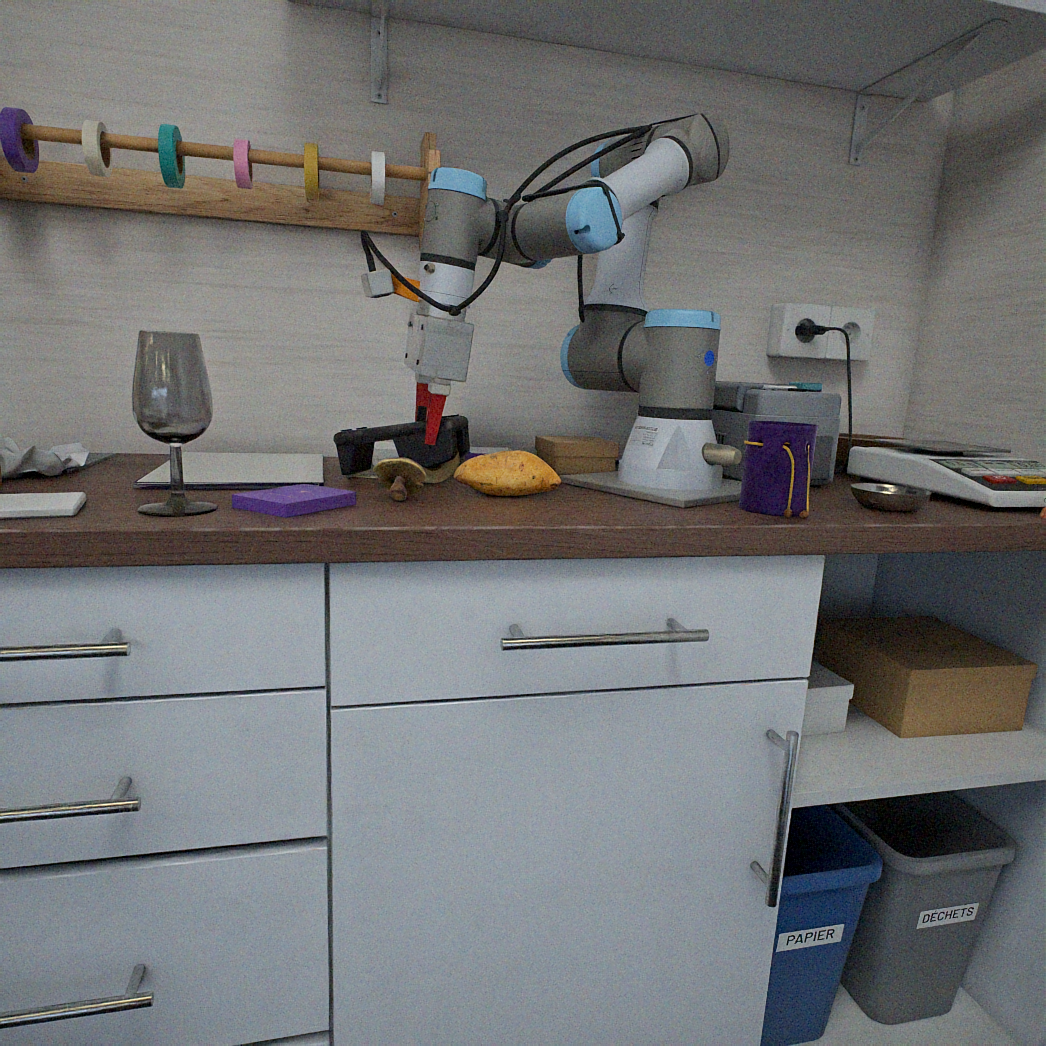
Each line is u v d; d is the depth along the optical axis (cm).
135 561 58.1
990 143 113.0
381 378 107.8
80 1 90.1
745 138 113.2
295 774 66.4
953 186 119.9
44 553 56.4
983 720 99.4
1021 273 107.9
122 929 65.6
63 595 58.7
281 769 66.0
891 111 117.8
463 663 68.0
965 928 105.3
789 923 96.6
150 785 63.5
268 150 98.2
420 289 80.1
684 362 83.8
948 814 114.8
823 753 92.4
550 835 74.1
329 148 99.9
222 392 103.1
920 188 121.8
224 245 99.4
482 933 74.6
